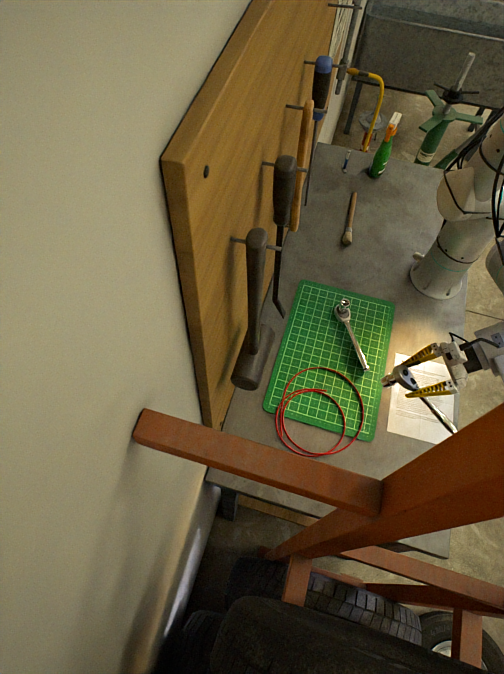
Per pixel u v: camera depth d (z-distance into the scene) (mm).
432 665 760
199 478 1025
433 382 1236
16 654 307
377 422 1175
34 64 174
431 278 1338
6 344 204
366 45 2580
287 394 1203
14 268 195
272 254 1058
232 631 554
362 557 735
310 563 902
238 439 422
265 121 545
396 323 1325
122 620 619
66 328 253
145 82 265
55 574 336
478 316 2414
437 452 303
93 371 304
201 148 336
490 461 230
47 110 188
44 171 197
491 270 925
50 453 275
